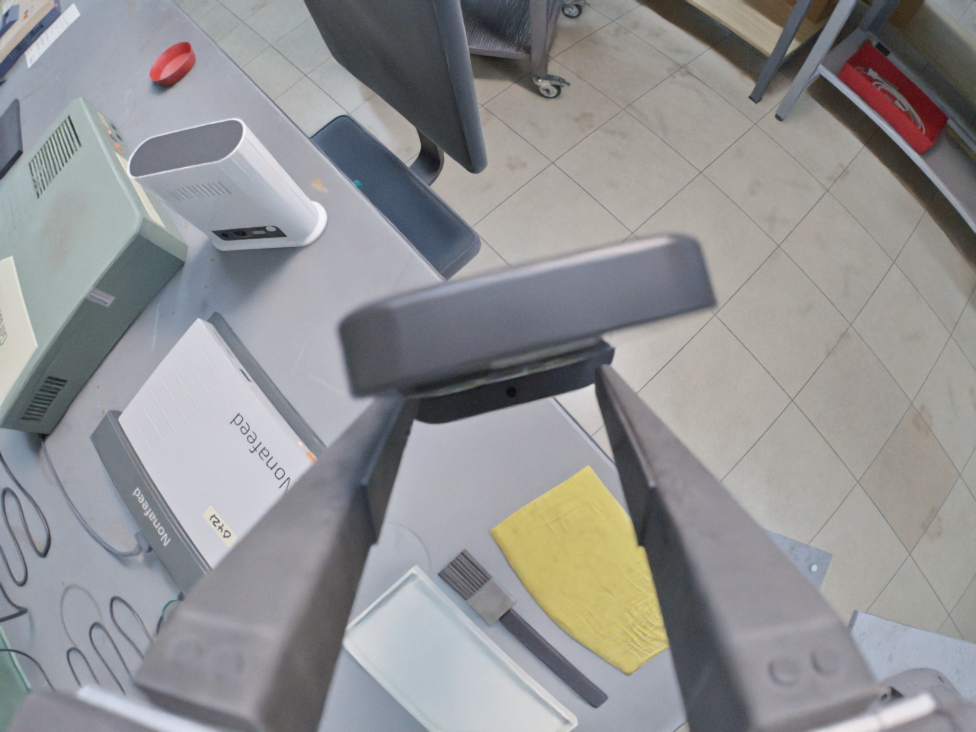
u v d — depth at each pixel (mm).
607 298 61
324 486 83
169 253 382
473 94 494
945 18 1091
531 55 1156
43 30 591
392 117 1362
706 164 1230
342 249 391
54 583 358
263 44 1521
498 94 1342
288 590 59
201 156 272
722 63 1301
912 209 1139
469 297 61
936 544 942
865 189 1168
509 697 305
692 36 1334
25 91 550
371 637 324
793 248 1157
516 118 1316
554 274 61
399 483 348
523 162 1282
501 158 1292
